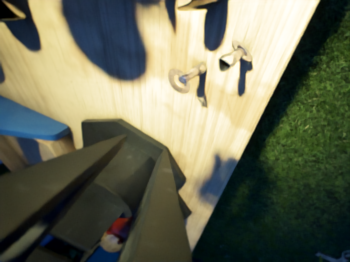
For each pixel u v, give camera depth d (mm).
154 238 59
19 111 317
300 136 967
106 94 259
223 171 302
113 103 267
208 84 209
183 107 239
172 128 269
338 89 767
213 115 235
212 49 183
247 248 2105
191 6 121
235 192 1450
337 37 662
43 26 215
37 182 53
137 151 303
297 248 1788
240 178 1321
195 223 465
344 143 918
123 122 280
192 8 126
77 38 214
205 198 373
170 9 170
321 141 954
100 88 255
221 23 166
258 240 1897
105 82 245
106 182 255
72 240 238
